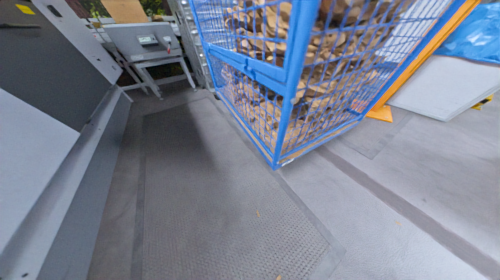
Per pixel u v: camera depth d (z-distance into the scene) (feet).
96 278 1.601
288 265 1.579
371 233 1.795
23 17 1.906
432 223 1.843
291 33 0.654
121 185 2.552
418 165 2.551
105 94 2.887
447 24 2.334
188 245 1.771
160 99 5.445
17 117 1.275
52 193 1.633
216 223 1.951
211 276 1.545
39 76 1.688
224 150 3.087
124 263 1.692
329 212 2.014
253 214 2.017
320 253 1.651
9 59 1.462
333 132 2.103
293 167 2.662
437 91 3.380
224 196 2.260
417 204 2.036
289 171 2.596
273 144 1.921
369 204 2.071
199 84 6.603
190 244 1.785
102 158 2.632
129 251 1.781
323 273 1.524
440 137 3.082
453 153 2.721
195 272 1.580
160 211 2.124
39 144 1.331
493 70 2.673
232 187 2.368
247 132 2.298
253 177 2.509
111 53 5.694
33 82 1.581
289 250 1.687
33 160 1.227
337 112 2.341
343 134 3.291
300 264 1.584
